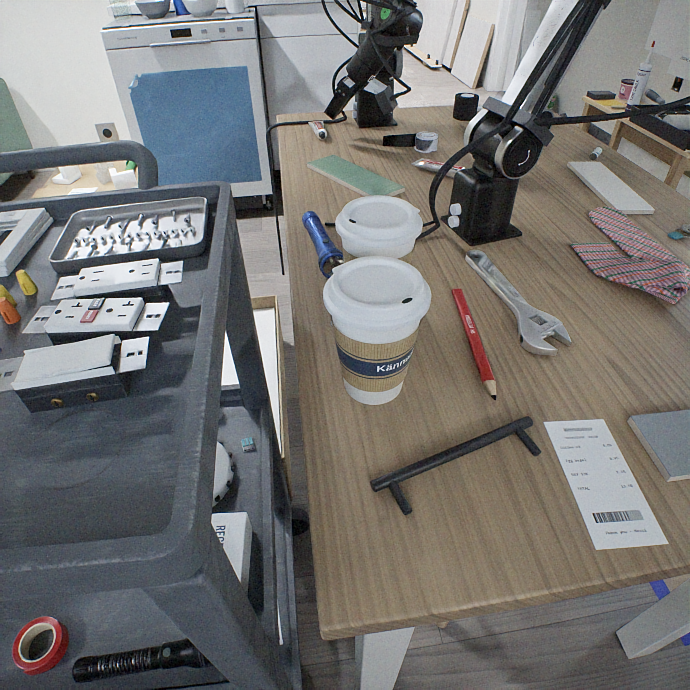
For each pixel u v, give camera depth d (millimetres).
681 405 427
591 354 481
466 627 945
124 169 2720
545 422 417
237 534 551
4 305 370
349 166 842
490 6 3803
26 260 456
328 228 690
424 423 420
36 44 2406
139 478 270
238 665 377
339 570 325
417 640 929
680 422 401
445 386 453
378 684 658
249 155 2079
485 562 326
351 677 883
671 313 529
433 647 919
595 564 322
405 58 5146
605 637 917
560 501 359
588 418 419
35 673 475
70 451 284
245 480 659
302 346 499
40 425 300
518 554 330
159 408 310
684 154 1662
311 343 502
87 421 302
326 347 497
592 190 775
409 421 422
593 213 705
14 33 2353
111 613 527
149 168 528
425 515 354
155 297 381
